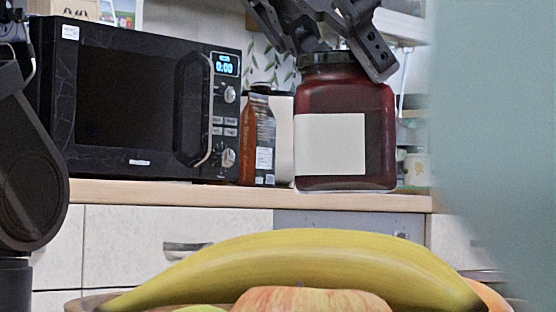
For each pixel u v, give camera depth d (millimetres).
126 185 2025
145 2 2916
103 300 586
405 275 528
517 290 62
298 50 849
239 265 555
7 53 2113
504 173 56
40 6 2153
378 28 3164
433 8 64
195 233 2160
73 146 2059
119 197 2012
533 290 60
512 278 61
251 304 466
